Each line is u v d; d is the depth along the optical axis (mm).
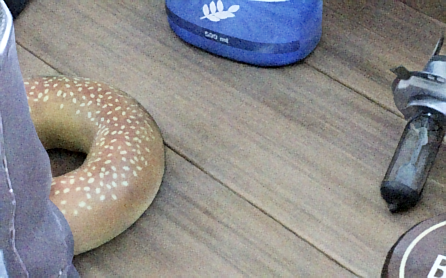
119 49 559
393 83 483
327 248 451
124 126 462
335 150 496
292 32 526
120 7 588
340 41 558
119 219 439
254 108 520
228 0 521
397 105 488
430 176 481
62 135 485
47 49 562
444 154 492
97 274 444
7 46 235
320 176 484
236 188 480
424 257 411
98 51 559
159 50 558
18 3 581
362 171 485
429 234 420
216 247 453
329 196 474
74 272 312
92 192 434
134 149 452
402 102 484
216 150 499
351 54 550
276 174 486
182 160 494
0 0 245
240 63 547
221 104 523
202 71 543
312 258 447
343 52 551
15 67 244
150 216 468
